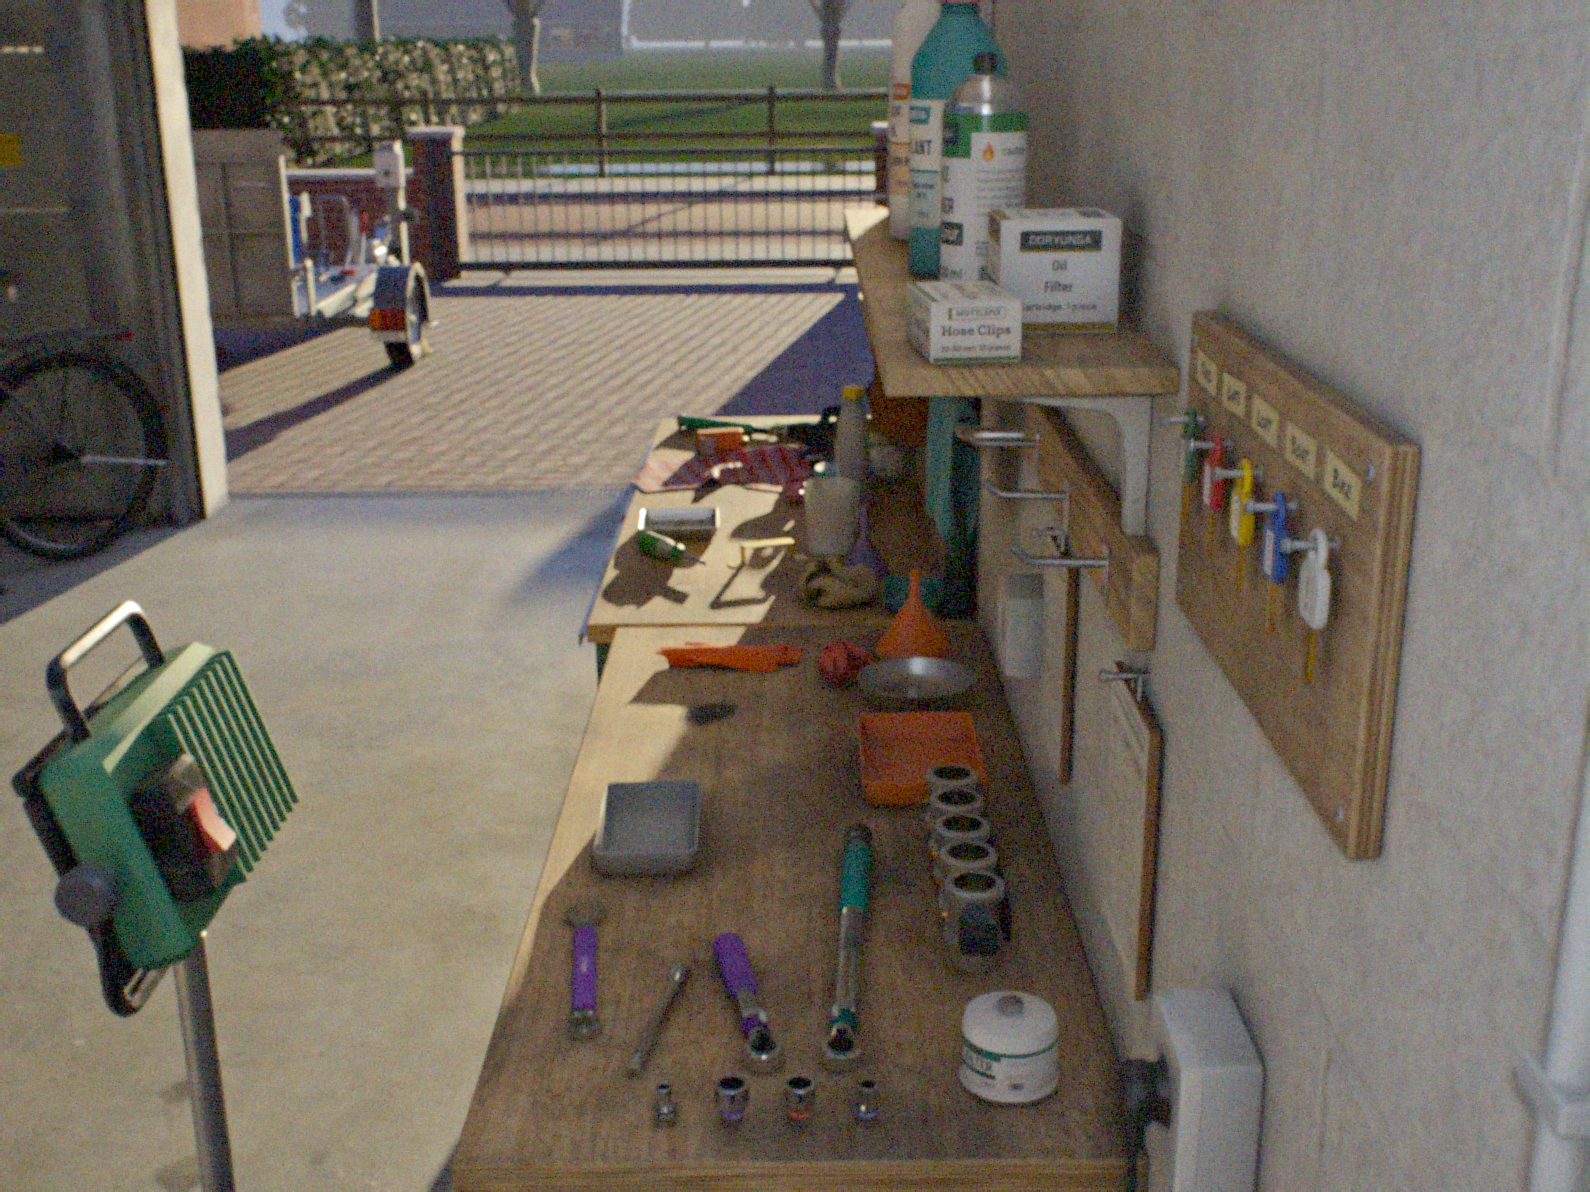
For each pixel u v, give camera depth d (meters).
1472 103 0.639
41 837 0.939
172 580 5.663
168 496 6.368
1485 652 0.631
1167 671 1.184
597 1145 1.279
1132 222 1.295
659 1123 1.299
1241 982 0.990
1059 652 1.605
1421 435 0.695
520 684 4.719
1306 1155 0.864
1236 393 0.927
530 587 5.553
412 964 3.295
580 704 4.573
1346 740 0.745
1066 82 1.609
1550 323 0.574
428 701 4.605
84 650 0.987
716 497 3.158
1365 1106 0.772
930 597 2.574
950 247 1.379
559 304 11.461
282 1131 2.794
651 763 1.952
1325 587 0.747
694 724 2.061
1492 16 0.620
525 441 7.568
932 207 1.536
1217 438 0.935
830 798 1.858
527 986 1.495
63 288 6.086
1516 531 0.603
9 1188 2.662
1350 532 0.737
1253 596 0.897
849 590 2.519
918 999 1.469
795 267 12.680
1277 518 0.813
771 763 1.949
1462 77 0.648
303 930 3.425
